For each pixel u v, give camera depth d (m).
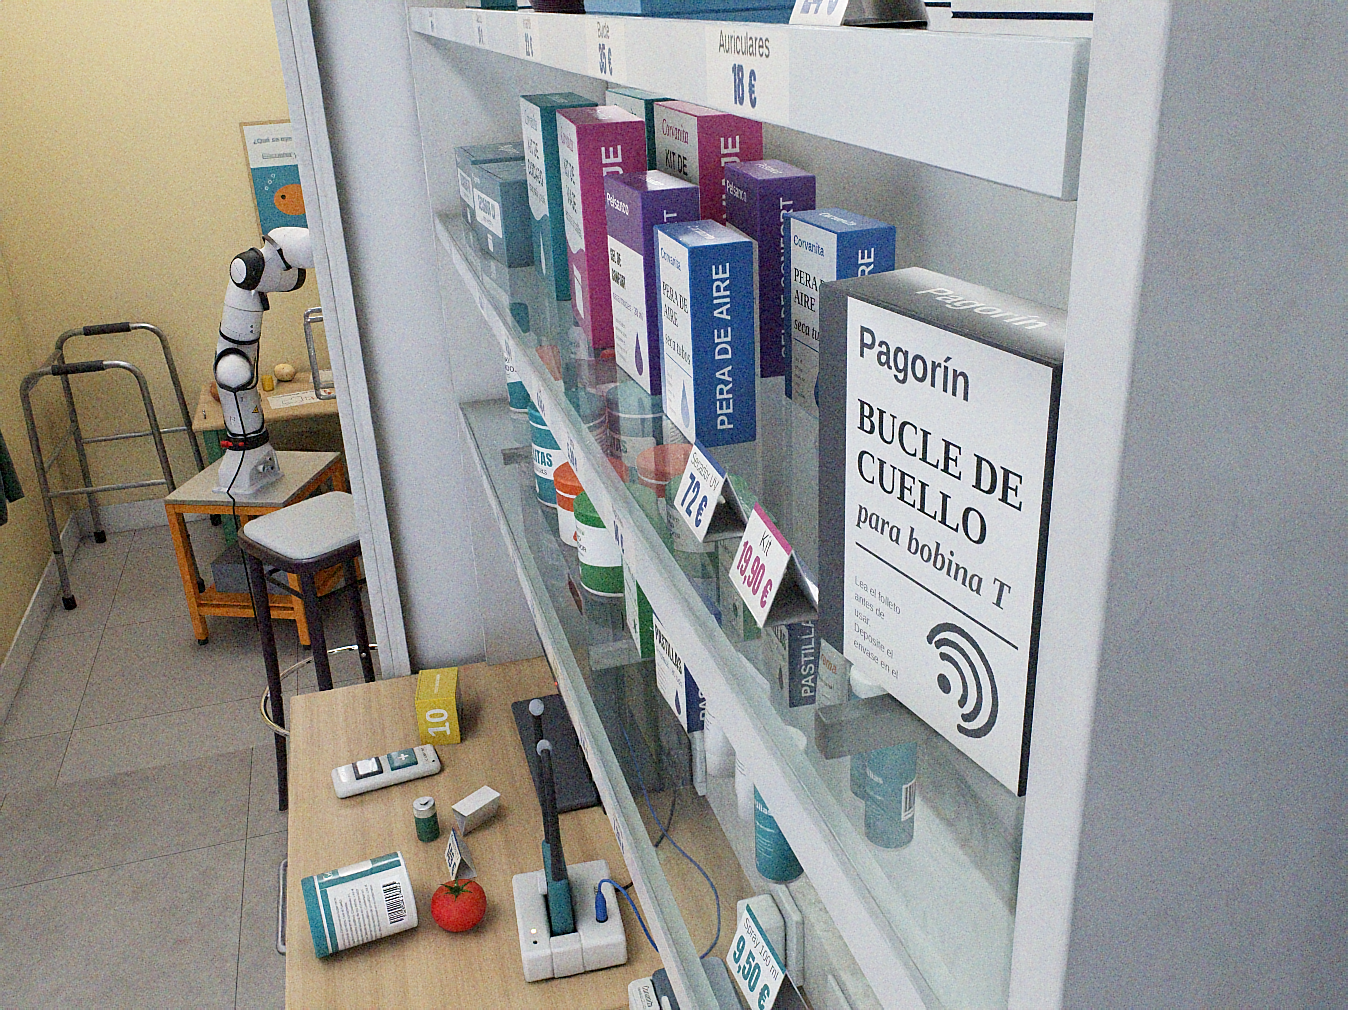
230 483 3.524
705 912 1.278
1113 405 0.193
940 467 0.397
